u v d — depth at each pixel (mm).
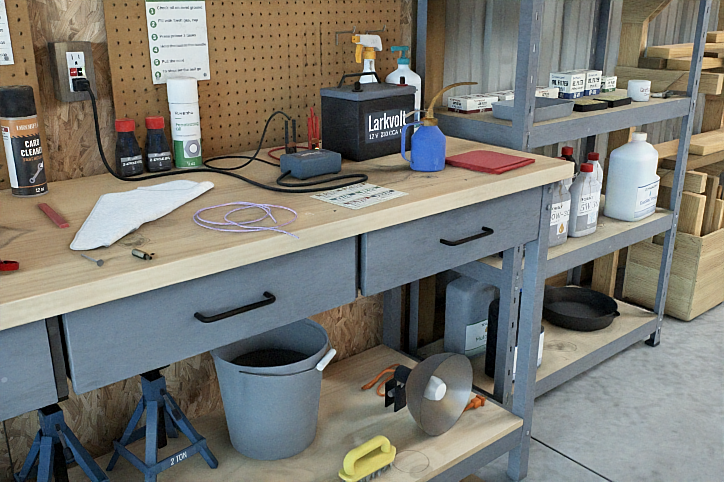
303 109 1867
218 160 1684
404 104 1729
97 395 1722
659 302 2670
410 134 1770
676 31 3295
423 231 1446
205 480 1645
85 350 1042
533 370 1852
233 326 1202
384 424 1858
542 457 2054
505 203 1597
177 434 1796
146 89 1585
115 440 1663
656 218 2465
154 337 1110
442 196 1408
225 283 1169
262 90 1773
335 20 1860
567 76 2330
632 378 2472
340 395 1989
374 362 2165
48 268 1034
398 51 2026
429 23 2107
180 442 1782
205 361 1900
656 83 2676
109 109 1565
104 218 1249
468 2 2385
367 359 2183
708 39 2892
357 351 2267
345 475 1606
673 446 2105
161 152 1562
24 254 1088
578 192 2220
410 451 1750
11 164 1362
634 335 2564
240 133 1764
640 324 2597
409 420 1875
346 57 1913
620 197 2421
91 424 1732
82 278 999
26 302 937
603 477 1979
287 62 1799
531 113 1847
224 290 1171
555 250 2161
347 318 2201
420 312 2417
